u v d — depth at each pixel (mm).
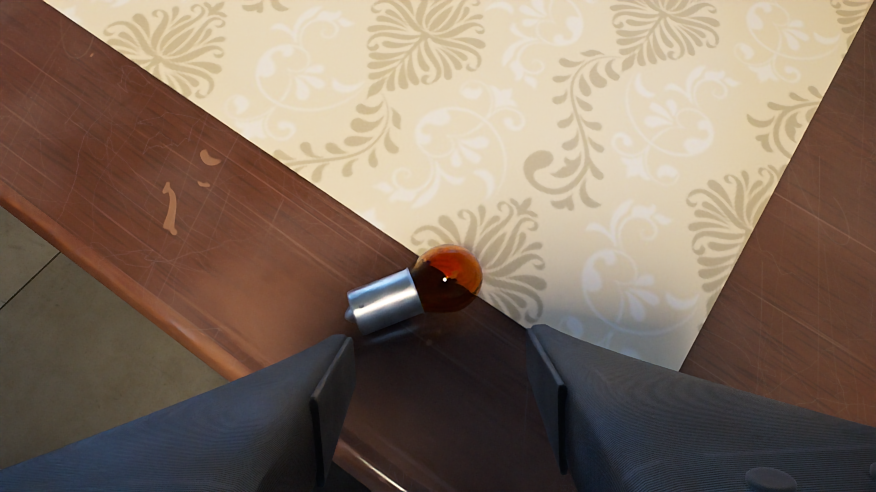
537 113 241
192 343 202
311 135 229
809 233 231
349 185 222
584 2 265
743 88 253
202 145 225
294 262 211
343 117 233
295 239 214
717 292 217
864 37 271
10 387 1023
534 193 227
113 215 212
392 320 194
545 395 103
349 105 235
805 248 228
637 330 210
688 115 246
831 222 234
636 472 63
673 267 220
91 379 1038
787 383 208
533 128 238
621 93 248
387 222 218
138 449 73
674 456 64
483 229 220
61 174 216
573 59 252
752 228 228
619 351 206
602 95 246
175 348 1069
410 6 256
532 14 260
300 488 82
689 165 237
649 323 211
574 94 246
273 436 77
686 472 61
